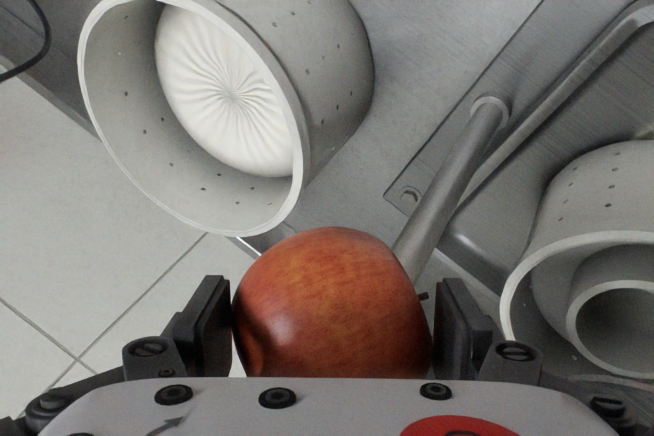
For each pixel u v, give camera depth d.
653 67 0.392
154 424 0.090
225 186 0.551
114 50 0.482
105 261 0.577
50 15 0.655
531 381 0.120
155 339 0.138
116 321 0.547
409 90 0.502
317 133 0.430
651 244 0.377
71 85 0.659
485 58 0.455
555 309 0.438
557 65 0.421
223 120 0.514
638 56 0.392
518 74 0.438
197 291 0.161
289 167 0.515
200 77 0.498
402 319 0.155
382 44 0.488
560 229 0.375
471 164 0.390
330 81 0.438
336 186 0.607
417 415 0.092
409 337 0.156
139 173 0.519
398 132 0.533
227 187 0.550
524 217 0.507
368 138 0.552
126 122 0.518
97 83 0.481
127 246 0.597
